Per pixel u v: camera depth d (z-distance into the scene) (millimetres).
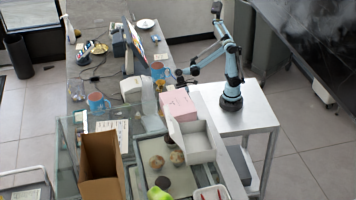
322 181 2955
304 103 3681
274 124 2259
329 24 558
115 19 3260
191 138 1593
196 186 1648
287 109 3621
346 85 532
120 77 2598
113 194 1198
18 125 3566
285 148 3235
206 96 2483
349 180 2955
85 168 1283
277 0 700
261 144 3280
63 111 3702
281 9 689
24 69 4052
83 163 1256
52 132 3478
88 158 1382
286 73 4072
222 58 4335
